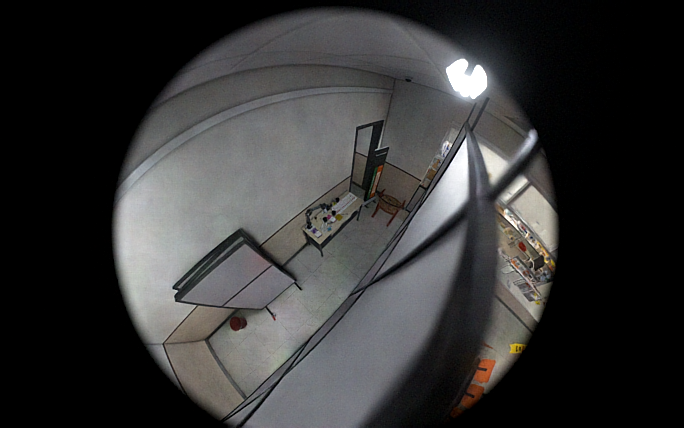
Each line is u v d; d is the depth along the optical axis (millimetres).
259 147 1061
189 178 710
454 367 63
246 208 1353
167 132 408
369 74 1262
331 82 1062
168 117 359
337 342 487
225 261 936
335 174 2332
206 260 900
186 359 1027
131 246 439
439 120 1693
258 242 1817
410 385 74
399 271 520
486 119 1098
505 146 1097
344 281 2713
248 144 961
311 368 426
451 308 113
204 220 999
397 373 113
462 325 83
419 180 2844
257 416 230
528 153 79
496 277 103
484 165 274
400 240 1288
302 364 636
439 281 197
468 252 145
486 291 96
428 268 278
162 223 651
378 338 240
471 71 121
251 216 1472
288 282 2274
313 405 160
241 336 1986
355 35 204
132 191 358
